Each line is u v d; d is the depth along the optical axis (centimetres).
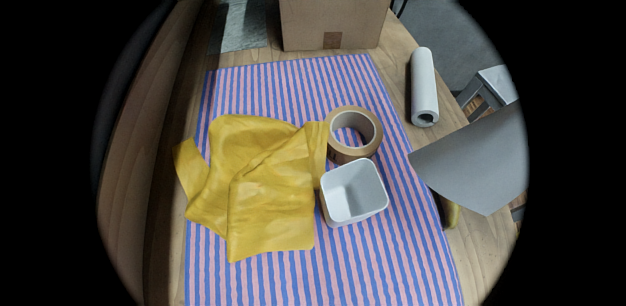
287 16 41.7
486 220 31.5
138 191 30.1
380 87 44.6
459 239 30.3
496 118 13.3
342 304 26.5
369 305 26.3
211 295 26.6
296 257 29.2
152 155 35.0
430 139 38.7
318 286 27.5
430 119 38.3
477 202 17.0
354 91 43.9
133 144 30.1
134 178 29.5
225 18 58.4
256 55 49.4
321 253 29.5
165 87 41.1
